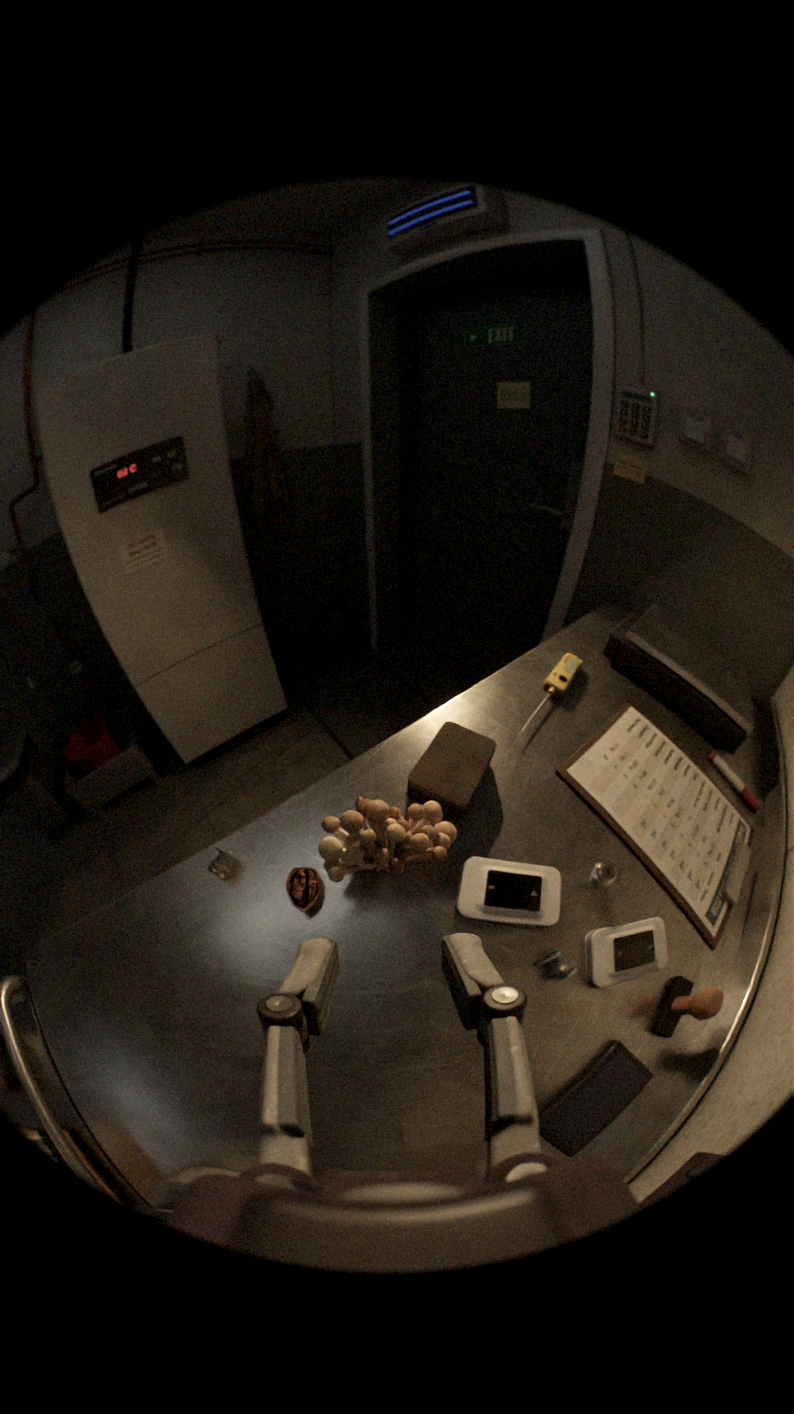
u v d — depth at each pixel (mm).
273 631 1603
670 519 467
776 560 260
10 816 1026
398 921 241
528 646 1333
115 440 405
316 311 588
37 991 108
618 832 279
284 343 690
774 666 369
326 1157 78
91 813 1159
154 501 621
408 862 279
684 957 169
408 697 1694
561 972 181
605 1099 85
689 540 453
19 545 519
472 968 72
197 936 218
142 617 818
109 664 1221
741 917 169
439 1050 160
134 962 185
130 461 482
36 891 786
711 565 434
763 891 161
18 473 339
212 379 448
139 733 1253
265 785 1333
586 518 653
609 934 200
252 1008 180
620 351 233
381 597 1754
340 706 1654
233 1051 147
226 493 757
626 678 466
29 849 927
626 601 701
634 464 452
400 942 228
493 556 1232
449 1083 137
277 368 791
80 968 158
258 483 1080
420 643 1988
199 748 1286
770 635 355
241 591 1018
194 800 1266
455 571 1455
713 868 222
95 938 189
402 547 1577
